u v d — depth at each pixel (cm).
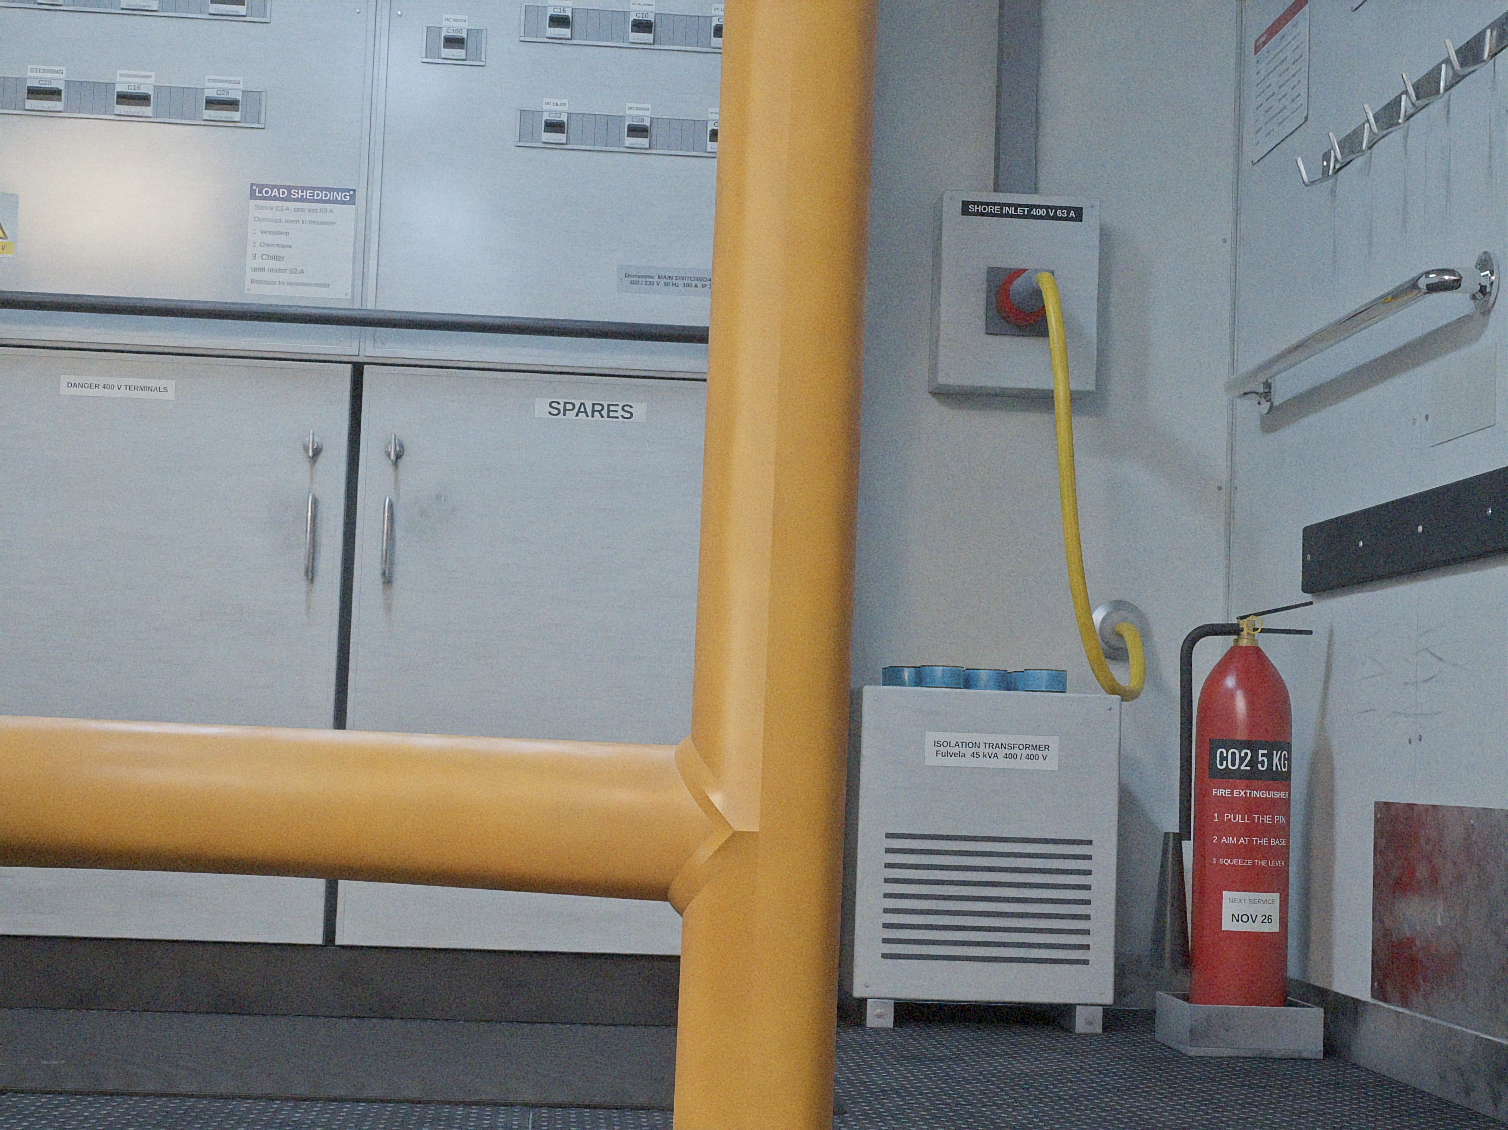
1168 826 419.3
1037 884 375.2
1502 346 304.5
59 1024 330.6
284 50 365.4
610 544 363.8
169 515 358.9
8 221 360.2
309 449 358.2
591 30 369.2
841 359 123.3
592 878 124.5
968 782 375.6
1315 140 385.6
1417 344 335.1
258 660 358.4
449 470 362.6
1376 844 342.2
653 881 123.3
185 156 363.0
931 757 375.4
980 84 426.0
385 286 364.0
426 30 367.0
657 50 369.9
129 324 360.6
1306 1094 311.5
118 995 356.1
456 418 363.3
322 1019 348.2
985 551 420.2
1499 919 296.8
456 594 361.4
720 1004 120.4
